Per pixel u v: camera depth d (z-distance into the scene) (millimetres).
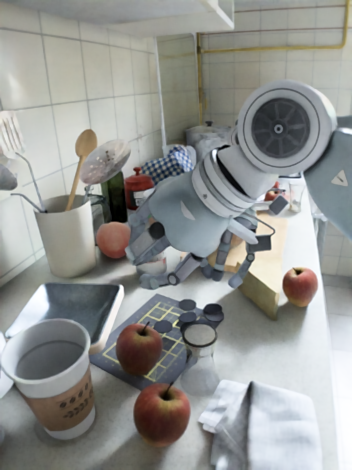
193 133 1276
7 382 381
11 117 592
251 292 536
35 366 344
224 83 1894
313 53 1668
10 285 616
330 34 1598
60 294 544
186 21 854
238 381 390
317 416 333
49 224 580
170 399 313
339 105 1735
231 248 660
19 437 326
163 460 302
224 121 1992
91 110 860
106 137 952
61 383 280
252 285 524
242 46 1772
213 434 326
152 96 1245
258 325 482
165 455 307
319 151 207
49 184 732
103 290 538
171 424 290
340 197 212
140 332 401
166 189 290
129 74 1043
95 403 369
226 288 577
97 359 432
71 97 770
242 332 471
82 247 620
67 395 291
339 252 2094
